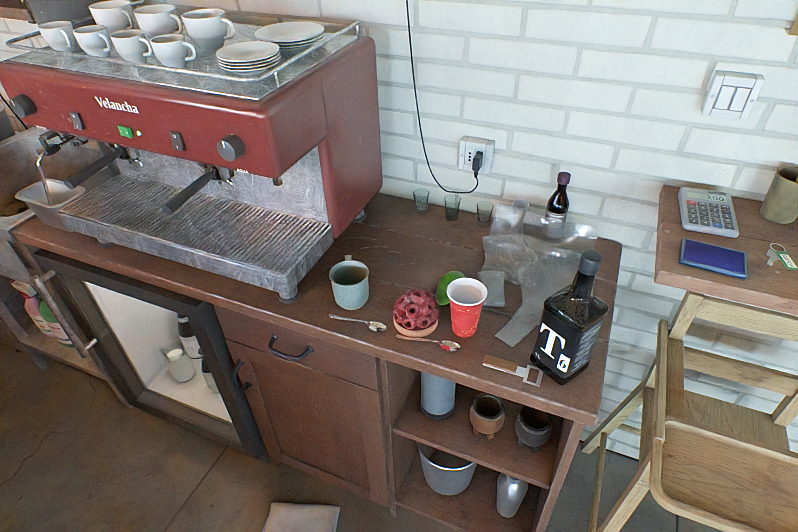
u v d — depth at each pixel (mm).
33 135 1842
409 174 1416
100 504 1693
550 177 1253
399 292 1151
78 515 1667
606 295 1129
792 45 911
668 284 928
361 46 1071
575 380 953
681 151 1096
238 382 1464
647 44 1000
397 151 1386
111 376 1754
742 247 965
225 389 1442
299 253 1067
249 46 968
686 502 898
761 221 1028
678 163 1111
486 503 1550
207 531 1619
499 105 1192
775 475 932
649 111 1070
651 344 1443
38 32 1067
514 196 1325
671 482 926
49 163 1903
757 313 1097
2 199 1815
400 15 1156
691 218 1018
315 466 1608
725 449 974
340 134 1066
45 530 1632
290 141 902
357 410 1283
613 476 1731
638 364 1511
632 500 1185
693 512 873
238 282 1189
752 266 922
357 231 1337
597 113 1118
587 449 1773
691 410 1285
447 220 1367
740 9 907
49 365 2160
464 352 1011
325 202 1117
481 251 1264
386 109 1322
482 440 1285
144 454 1831
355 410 1287
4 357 2199
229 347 1332
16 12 1326
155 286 1280
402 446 1474
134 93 906
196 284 1187
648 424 1257
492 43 1112
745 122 1014
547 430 1200
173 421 1784
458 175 1356
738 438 978
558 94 1123
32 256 1474
